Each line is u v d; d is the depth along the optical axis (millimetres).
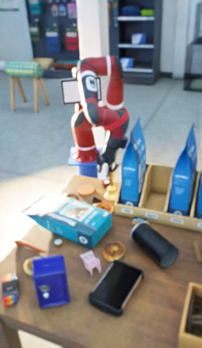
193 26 5353
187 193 1541
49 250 1549
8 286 1352
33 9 6008
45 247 1567
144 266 1436
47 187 3260
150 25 5570
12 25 6603
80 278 1402
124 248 1500
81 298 1319
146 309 1260
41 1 6094
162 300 1289
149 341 1155
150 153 3698
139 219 1622
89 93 1616
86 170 2392
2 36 6818
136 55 5914
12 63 4782
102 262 1469
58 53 6487
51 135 4235
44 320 1248
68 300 1290
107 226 1608
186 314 1106
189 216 1668
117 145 1640
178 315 1232
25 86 5998
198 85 5382
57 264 1238
